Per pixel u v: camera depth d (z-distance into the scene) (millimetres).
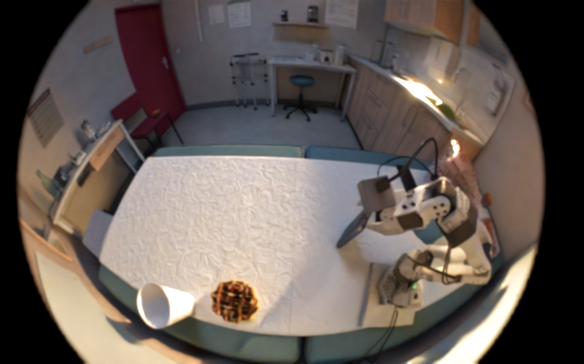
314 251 327
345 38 1347
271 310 249
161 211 380
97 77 523
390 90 895
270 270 302
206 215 380
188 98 2164
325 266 305
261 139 1701
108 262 250
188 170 480
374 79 1096
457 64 395
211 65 1742
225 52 1600
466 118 494
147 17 702
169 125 2004
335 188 433
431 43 503
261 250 329
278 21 1261
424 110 591
